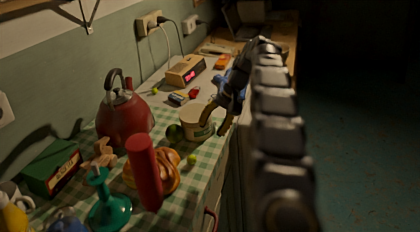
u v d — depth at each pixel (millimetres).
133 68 1141
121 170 669
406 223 1128
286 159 256
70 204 584
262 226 202
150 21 1160
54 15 775
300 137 277
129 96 768
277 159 257
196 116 742
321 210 1267
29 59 702
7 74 647
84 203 583
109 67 1001
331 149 1637
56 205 586
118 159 710
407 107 1883
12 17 658
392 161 1463
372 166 1458
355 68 2563
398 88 2127
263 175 242
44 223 543
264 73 386
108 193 526
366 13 2167
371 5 2130
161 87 1121
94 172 505
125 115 730
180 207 544
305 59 2932
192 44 1728
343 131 1770
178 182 597
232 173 903
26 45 694
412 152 1495
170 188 575
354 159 1529
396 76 2303
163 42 1379
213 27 2112
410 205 1202
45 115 747
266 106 321
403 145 1558
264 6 2035
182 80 1071
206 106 632
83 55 881
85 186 631
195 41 1774
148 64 1250
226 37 1879
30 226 503
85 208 570
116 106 739
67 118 819
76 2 852
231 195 870
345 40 2316
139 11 1179
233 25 1808
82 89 877
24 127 687
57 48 786
